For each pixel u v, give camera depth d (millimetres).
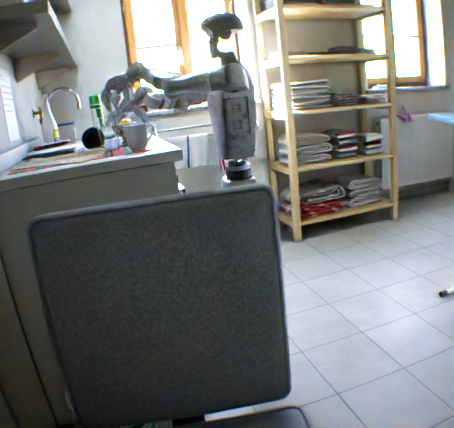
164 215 673
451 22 3328
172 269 691
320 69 3087
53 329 691
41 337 1262
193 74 1181
